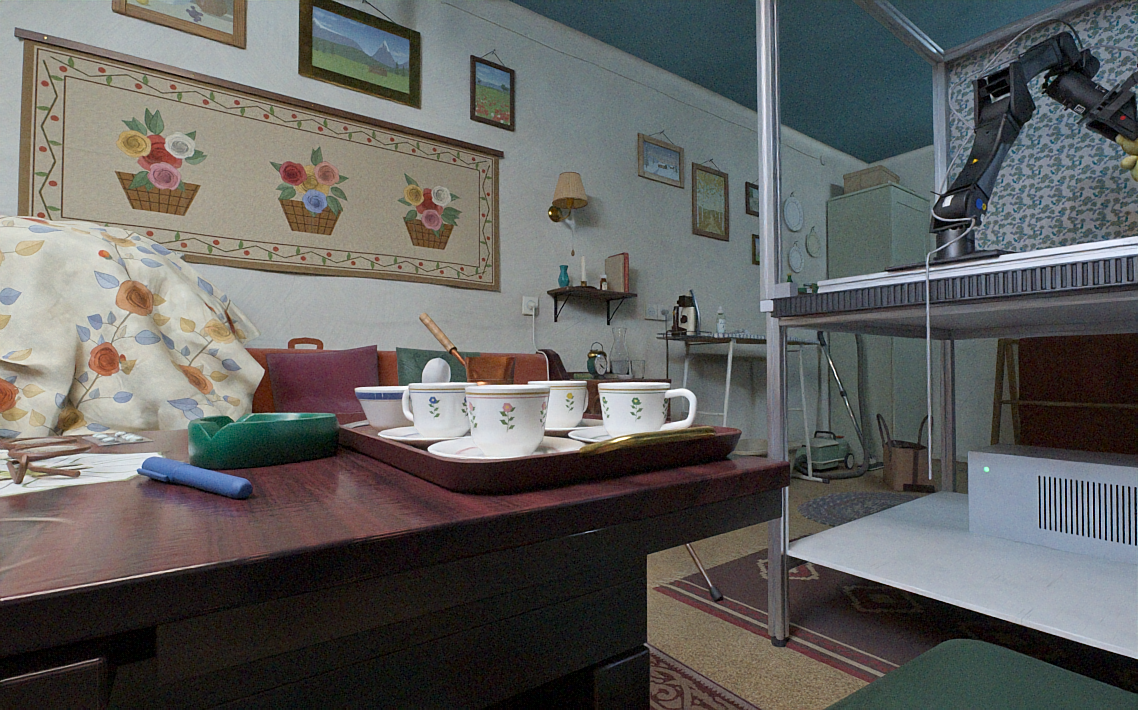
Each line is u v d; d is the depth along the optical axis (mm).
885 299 1059
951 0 2443
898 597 1560
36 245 1048
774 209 1301
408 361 1945
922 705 394
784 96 3315
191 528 245
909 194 3831
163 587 192
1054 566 1189
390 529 243
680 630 1382
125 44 1672
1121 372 1789
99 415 1093
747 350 3480
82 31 1612
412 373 1939
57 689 175
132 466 403
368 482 347
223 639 206
